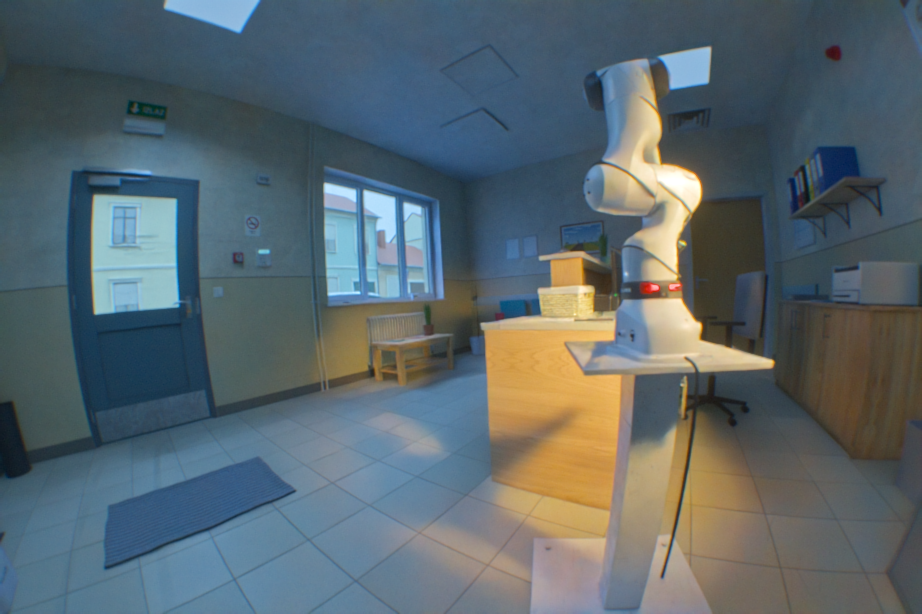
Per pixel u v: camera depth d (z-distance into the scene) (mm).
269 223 2647
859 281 959
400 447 1807
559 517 1093
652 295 529
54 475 1015
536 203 4552
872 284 907
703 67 1930
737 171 2924
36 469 1004
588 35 1849
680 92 2409
